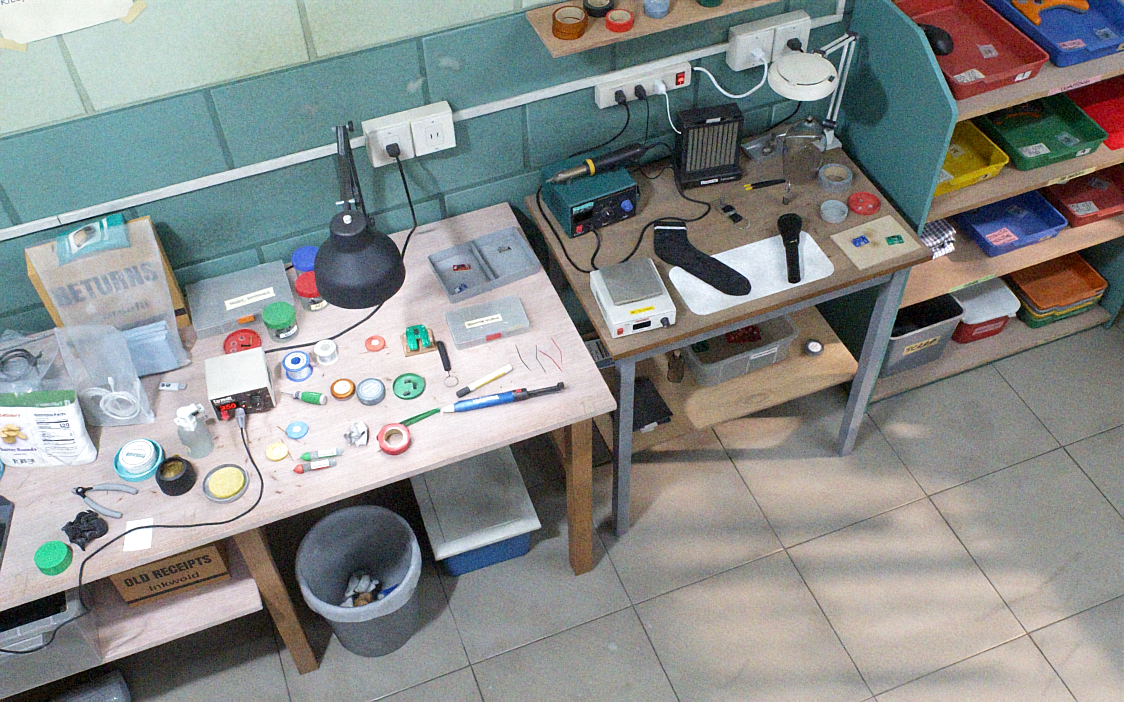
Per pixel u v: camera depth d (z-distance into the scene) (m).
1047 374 3.043
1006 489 2.810
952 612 2.597
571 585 2.675
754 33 2.341
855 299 2.818
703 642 2.568
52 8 1.807
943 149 2.283
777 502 2.806
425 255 2.357
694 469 2.879
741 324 2.301
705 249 2.341
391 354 2.181
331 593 2.586
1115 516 2.749
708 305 2.235
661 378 2.695
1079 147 2.499
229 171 2.156
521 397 2.082
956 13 2.450
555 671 2.535
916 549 2.708
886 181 2.517
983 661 2.517
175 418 2.089
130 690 2.539
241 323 2.220
